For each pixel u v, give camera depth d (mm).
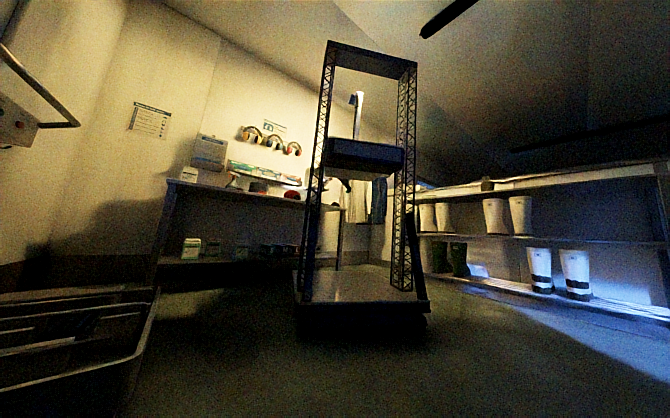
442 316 1026
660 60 1755
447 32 1623
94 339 468
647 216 1158
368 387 520
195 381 506
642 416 479
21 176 841
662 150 3309
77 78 1044
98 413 360
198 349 637
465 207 1917
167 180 1067
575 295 1100
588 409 490
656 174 952
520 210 1349
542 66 1882
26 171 860
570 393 540
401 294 907
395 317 804
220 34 1751
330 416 432
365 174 1358
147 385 485
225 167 1709
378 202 2248
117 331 552
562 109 2457
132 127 1360
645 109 2374
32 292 644
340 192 2398
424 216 1879
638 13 1417
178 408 430
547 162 4056
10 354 401
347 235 2533
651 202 1129
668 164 3345
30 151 857
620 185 1123
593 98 2247
